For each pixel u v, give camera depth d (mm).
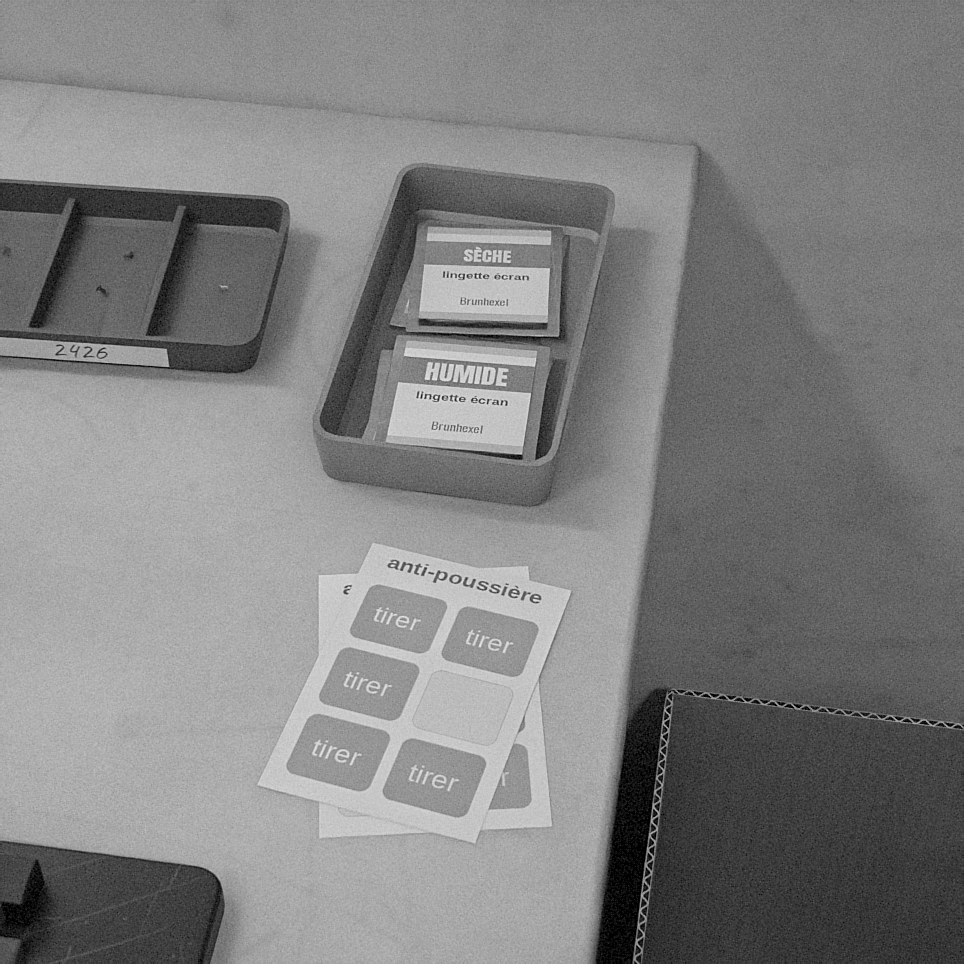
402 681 591
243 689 590
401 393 656
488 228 718
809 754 982
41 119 769
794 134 756
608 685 592
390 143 760
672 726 983
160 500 639
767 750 985
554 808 563
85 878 535
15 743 577
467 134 764
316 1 744
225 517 635
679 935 1115
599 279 710
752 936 1105
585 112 762
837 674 975
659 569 939
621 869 1120
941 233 779
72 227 717
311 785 567
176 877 536
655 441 658
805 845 1036
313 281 709
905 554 908
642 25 731
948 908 1060
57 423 661
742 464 883
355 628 604
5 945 515
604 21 733
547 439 654
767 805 1017
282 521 634
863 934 1089
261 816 561
